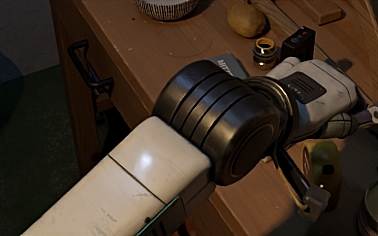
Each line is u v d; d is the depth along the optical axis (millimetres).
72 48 1146
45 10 2114
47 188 1880
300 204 514
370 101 886
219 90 500
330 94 617
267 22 1039
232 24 1007
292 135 570
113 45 1018
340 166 838
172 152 484
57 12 1314
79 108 1573
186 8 1027
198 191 498
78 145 1648
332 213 786
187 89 503
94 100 1607
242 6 1006
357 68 971
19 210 1824
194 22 1053
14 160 1956
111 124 1981
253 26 995
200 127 492
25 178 1906
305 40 821
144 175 477
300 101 592
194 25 1047
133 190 472
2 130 2045
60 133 2033
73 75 1507
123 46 1013
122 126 1937
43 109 2108
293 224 776
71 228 463
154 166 480
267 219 782
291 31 995
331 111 613
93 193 474
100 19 1064
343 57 989
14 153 1976
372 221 730
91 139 1649
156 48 1008
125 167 482
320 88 616
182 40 1021
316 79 627
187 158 482
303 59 840
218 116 490
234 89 503
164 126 502
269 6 1041
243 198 805
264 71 968
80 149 1653
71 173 1919
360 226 757
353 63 979
